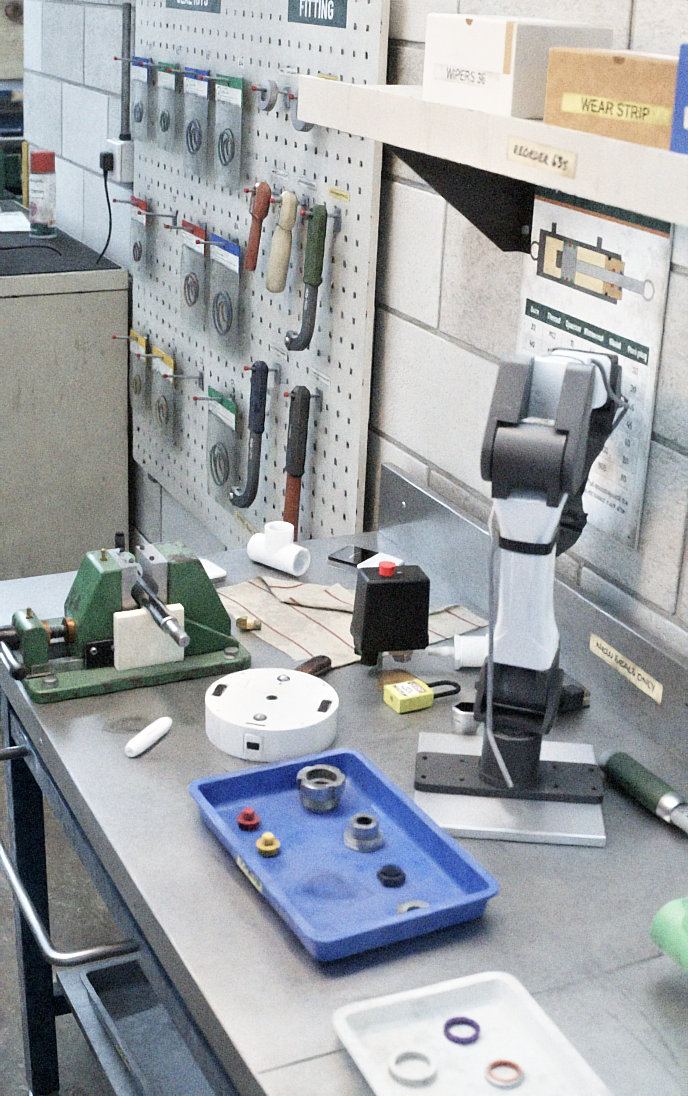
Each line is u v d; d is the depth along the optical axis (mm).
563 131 1358
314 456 2506
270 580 2086
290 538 2135
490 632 1514
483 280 2042
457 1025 1240
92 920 2806
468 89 1593
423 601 1835
